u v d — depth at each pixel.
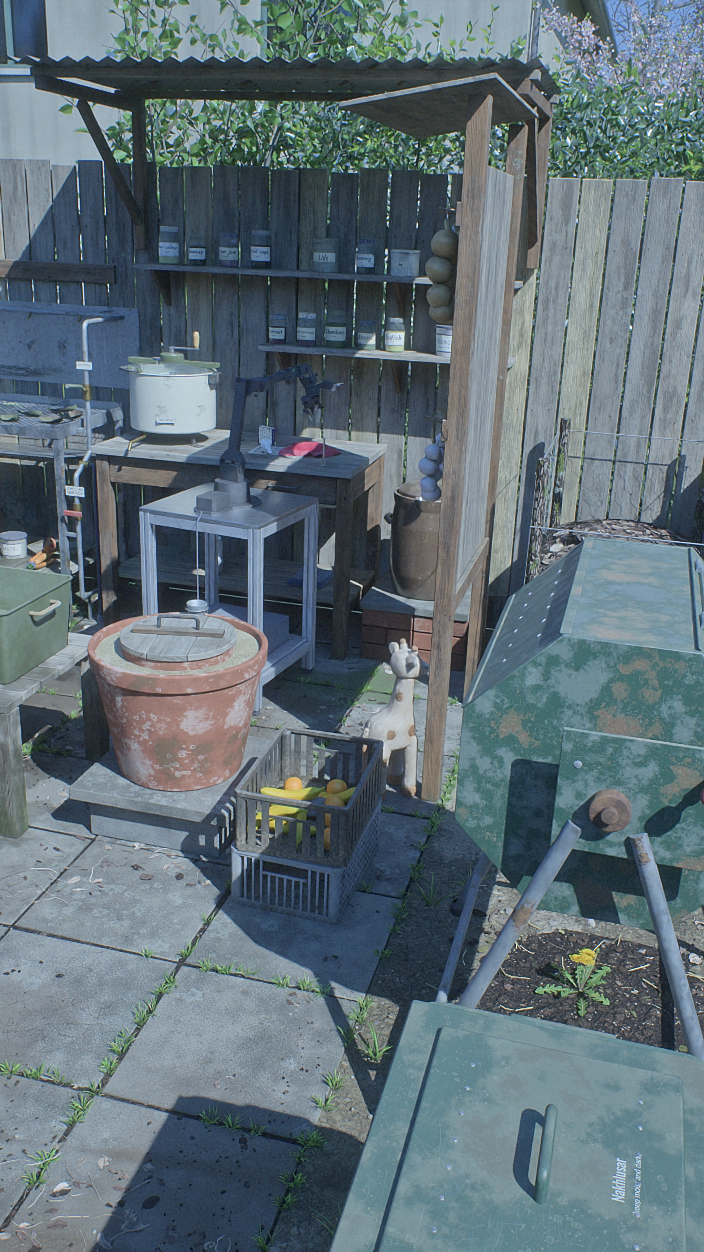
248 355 4.718
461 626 4.284
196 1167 2.025
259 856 2.735
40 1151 2.046
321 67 3.661
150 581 3.880
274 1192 1.979
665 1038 2.394
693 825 1.732
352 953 2.639
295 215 4.465
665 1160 1.182
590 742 1.731
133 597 5.048
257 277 4.593
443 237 2.858
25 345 4.973
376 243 4.415
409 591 4.377
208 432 4.746
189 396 4.337
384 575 4.681
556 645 1.761
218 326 4.709
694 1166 1.188
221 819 2.911
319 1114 2.159
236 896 2.803
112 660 2.948
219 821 2.915
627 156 4.862
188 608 3.199
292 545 5.025
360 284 4.487
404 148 5.220
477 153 2.700
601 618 1.845
